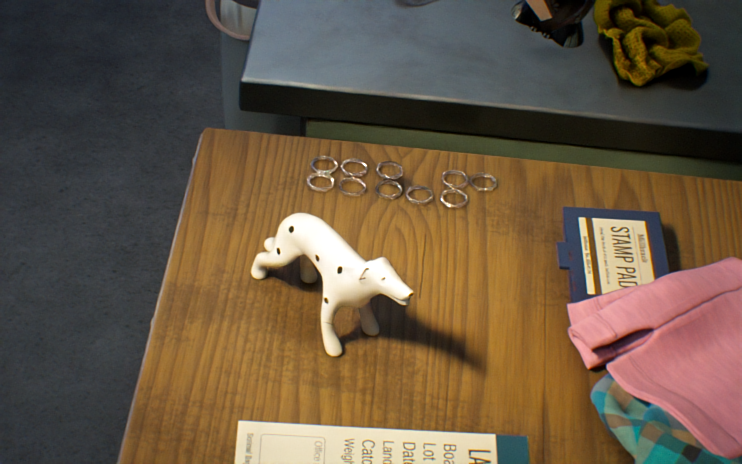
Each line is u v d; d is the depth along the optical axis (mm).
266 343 1313
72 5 3271
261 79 1575
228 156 1486
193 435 1237
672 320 1315
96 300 2650
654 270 1373
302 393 1275
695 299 1331
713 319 1332
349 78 1583
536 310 1358
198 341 1311
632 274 1368
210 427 1244
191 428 1242
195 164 1477
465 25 1661
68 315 2621
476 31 1654
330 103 1580
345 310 1346
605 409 1253
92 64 3126
